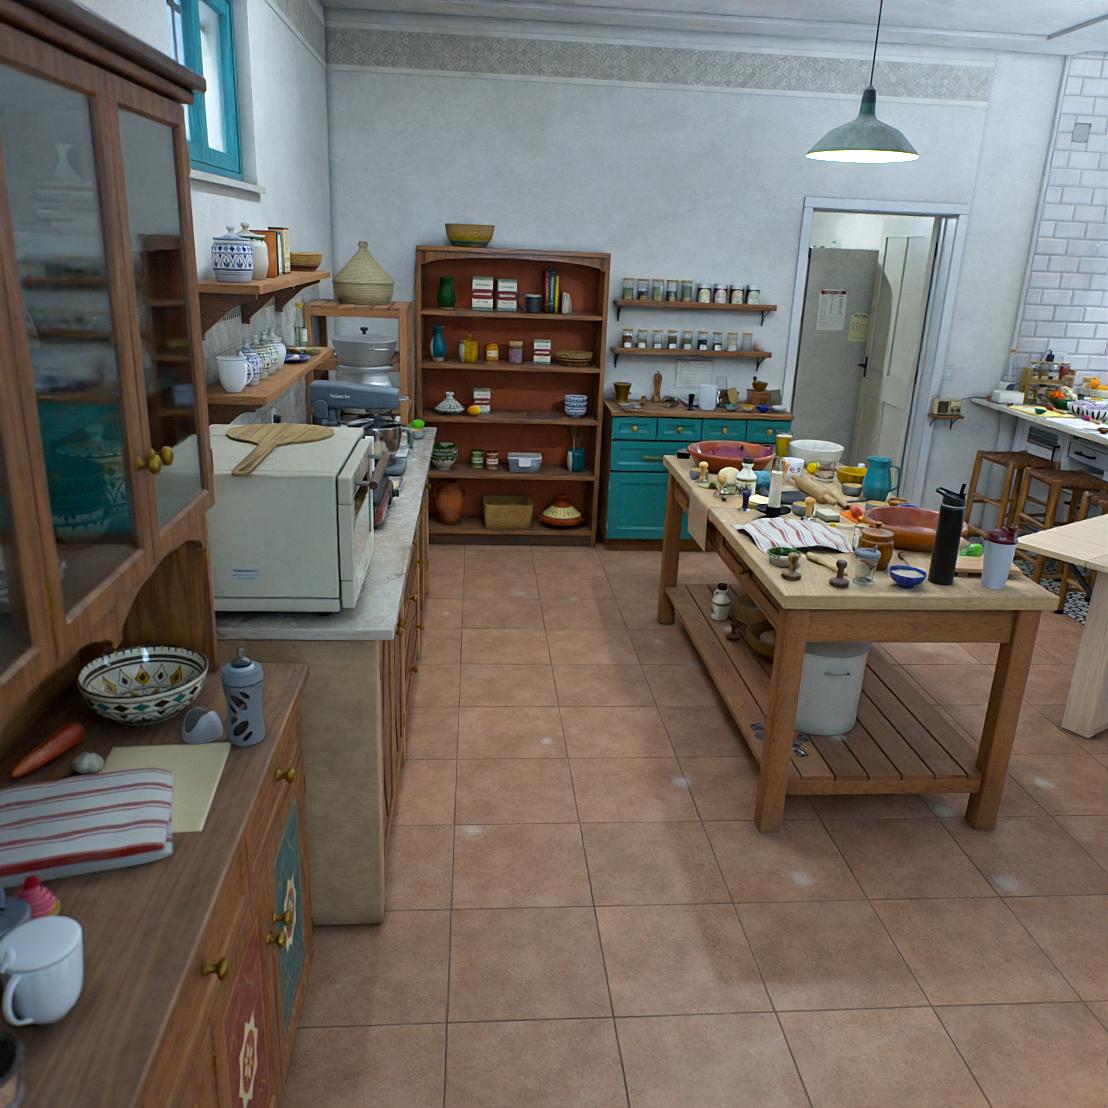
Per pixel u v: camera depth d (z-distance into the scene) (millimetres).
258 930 1743
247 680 1698
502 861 2852
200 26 3079
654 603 4975
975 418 6166
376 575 2645
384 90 5235
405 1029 2232
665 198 5539
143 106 1488
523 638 4466
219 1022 1452
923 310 6083
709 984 2408
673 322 5772
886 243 6701
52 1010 1096
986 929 2648
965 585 2886
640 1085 2109
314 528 2243
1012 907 2744
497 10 4991
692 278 5698
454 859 2852
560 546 5850
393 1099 2049
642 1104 2062
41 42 1139
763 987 2406
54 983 1084
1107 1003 2400
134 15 2297
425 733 3572
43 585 1160
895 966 2495
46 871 1359
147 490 1529
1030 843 3049
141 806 1492
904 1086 2135
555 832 3004
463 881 2756
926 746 3222
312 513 2231
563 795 3207
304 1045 2176
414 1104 2040
